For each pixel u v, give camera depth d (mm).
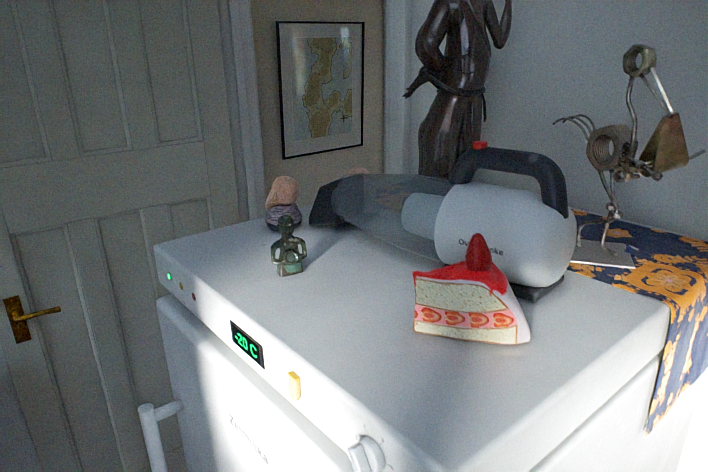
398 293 562
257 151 1900
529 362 437
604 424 490
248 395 536
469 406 386
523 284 541
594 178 829
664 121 528
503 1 874
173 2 1548
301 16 2027
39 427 1659
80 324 1658
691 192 722
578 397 423
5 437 1741
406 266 628
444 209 568
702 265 609
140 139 1595
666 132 533
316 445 460
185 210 1762
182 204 1750
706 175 702
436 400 393
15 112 1389
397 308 530
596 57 778
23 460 1802
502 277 453
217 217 1827
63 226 1539
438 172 788
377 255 663
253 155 1894
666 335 544
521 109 900
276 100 2060
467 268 457
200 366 639
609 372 456
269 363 498
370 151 2459
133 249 1693
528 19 847
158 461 758
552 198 508
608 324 491
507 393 399
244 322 521
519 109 903
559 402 399
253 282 595
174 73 1610
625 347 466
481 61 759
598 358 440
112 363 1748
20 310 1522
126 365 1784
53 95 1421
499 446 352
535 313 514
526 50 864
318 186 2316
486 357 445
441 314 466
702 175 706
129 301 1735
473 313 454
